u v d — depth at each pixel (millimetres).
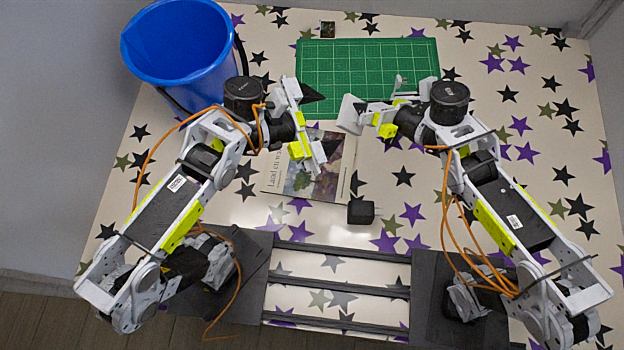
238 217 1012
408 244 974
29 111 773
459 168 587
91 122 967
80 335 1723
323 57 1198
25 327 1740
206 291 908
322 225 998
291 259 967
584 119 1097
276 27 1251
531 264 495
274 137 661
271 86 1165
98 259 517
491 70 1168
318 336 1698
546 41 1204
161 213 549
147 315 575
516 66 1171
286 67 1190
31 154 790
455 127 617
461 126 617
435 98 597
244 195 1035
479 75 1162
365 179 1044
